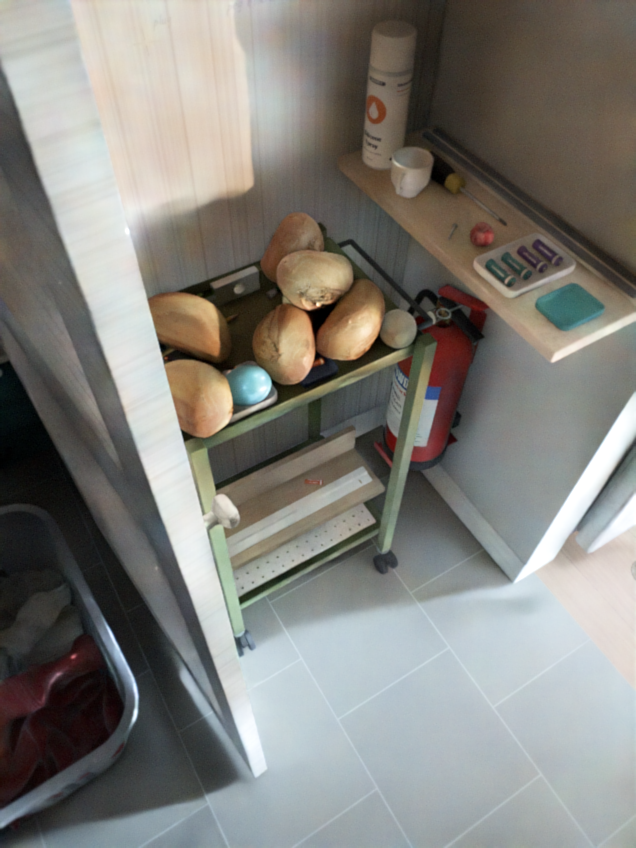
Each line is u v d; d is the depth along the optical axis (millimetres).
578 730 1404
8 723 1271
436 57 1084
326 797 1324
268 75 951
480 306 1101
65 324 383
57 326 415
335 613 1553
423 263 1378
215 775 1346
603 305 867
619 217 914
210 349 974
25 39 217
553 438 1242
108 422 443
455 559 1640
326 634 1523
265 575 1447
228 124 972
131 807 1310
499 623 1543
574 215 981
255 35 899
